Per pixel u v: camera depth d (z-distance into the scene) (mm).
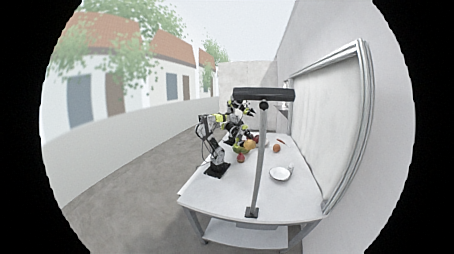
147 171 1713
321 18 478
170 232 740
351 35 252
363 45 121
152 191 1282
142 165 1863
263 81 3513
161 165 1957
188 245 633
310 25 713
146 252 394
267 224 389
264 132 319
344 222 227
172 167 1933
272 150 1012
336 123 421
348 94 315
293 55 1522
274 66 3293
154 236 628
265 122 311
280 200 474
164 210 1015
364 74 166
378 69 142
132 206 910
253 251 581
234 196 540
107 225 419
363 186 218
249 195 539
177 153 2461
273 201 477
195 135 3594
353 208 220
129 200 984
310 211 352
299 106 1051
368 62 134
